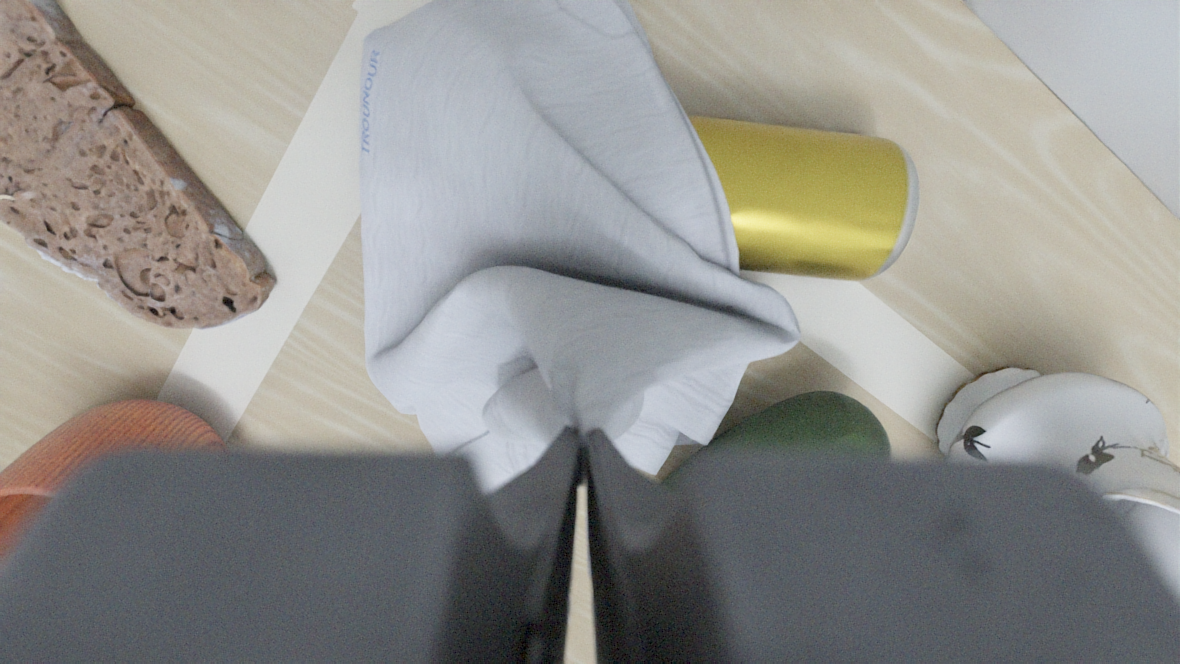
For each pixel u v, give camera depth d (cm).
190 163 24.0
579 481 13.3
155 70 22.7
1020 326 27.5
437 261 24.8
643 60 19.9
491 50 18.5
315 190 24.5
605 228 18.9
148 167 22.7
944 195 25.1
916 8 22.5
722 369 26.3
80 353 27.0
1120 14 17.4
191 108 23.3
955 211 25.4
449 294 21.5
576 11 20.3
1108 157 24.7
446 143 19.8
